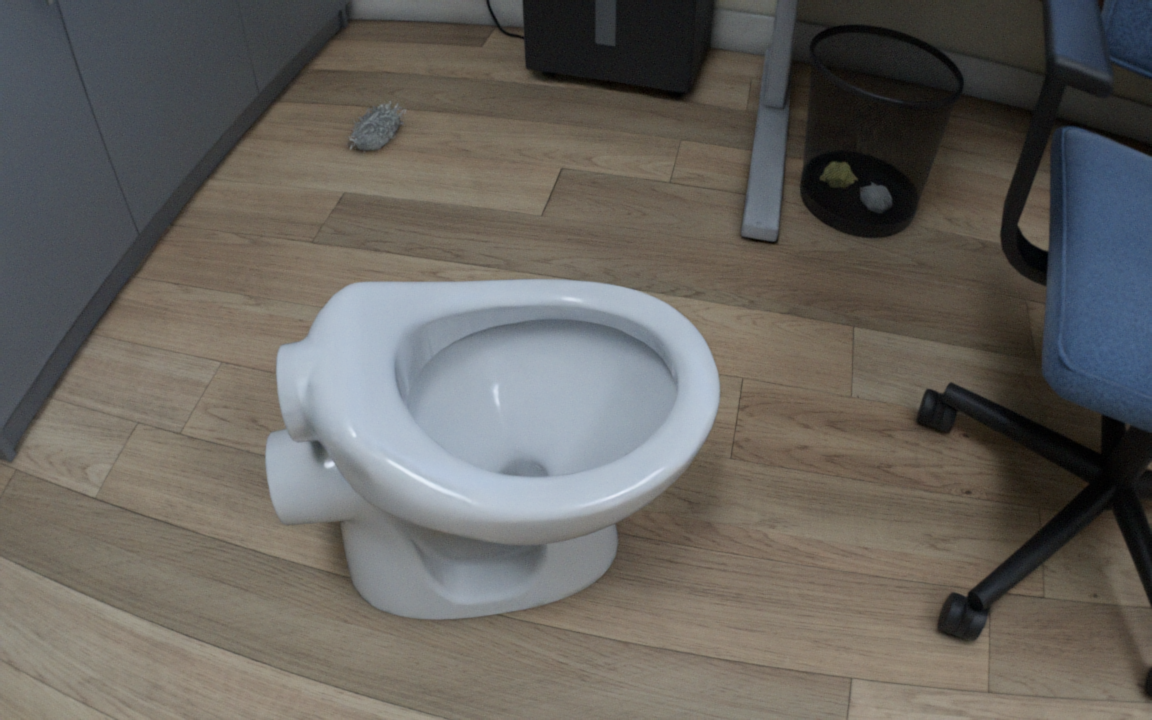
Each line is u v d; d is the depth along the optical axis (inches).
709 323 51.04
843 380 48.10
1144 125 65.51
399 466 28.37
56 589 38.76
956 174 61.56
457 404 37.70
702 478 43.93
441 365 37.33
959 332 50.56
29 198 41.53
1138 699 34.14
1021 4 62.01
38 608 37.92
